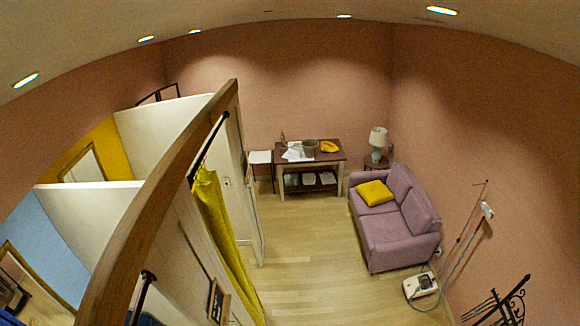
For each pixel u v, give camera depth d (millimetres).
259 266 2786
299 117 3782
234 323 1351
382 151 4160
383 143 3460
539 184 920
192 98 2044
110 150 2024
